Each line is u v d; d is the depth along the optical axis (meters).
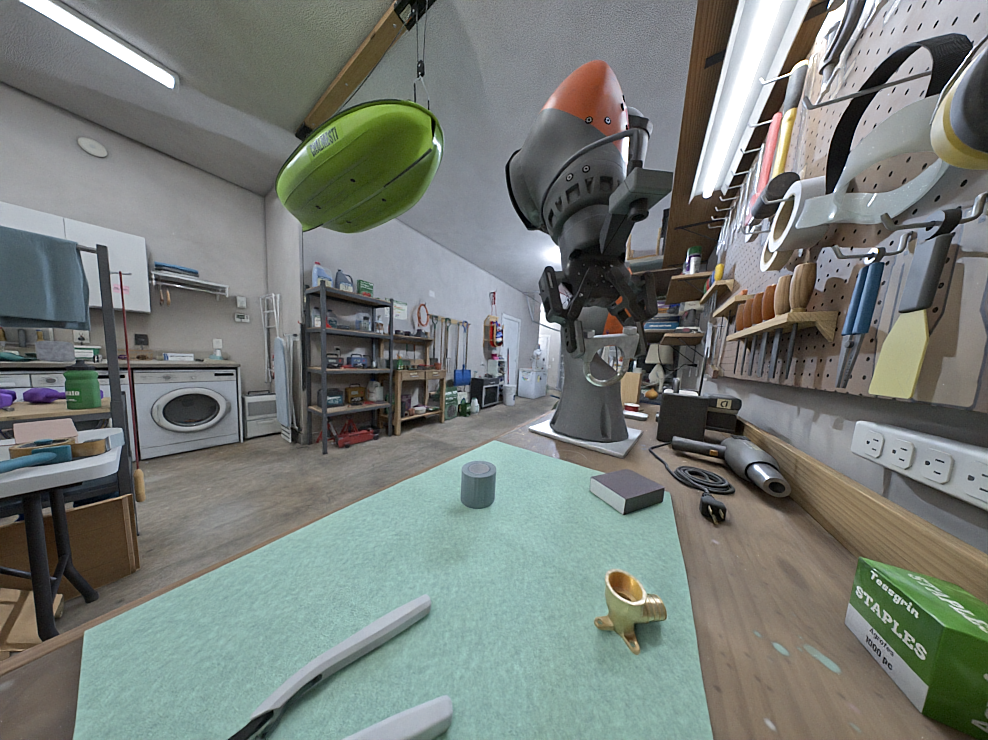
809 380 0.421
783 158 0.552
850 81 0.406
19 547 0.861
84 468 0.706
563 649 0.182
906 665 0.171
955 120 0.168
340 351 2.910
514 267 4.872
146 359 2.288
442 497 0.363
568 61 1.476
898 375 0.240
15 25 1.458
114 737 0.129
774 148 0.640
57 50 1.575
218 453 2.345
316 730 0.137
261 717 0.135
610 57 1.444
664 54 1.416
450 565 0.248
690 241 1.487
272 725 0.132
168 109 1.937
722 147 0.806
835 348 0.370
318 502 1.695
